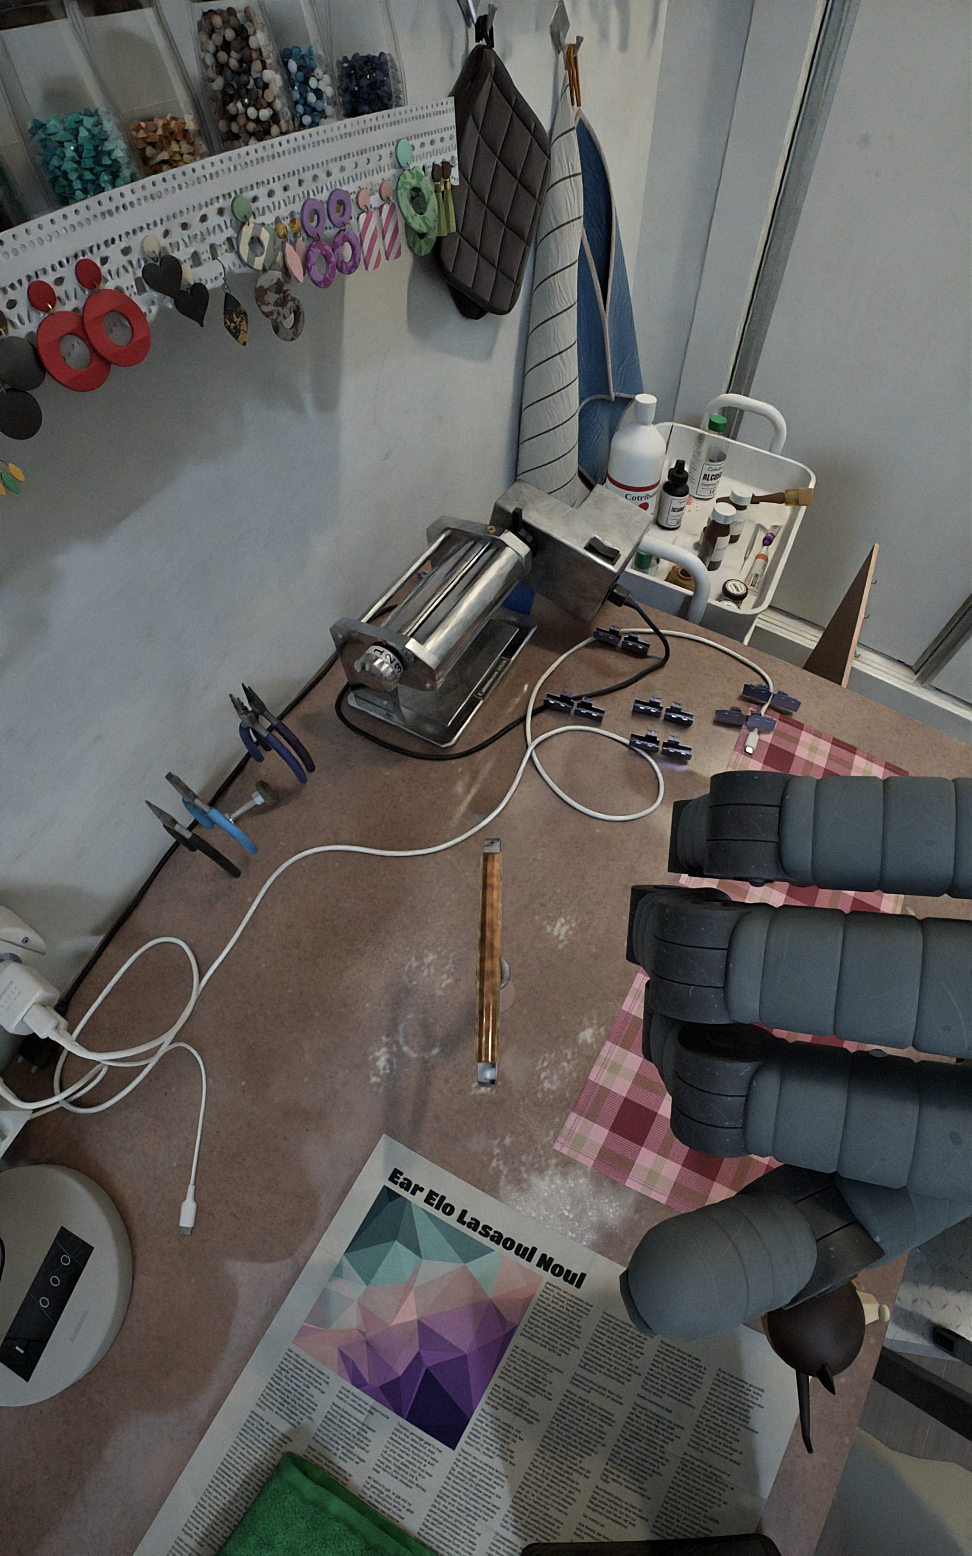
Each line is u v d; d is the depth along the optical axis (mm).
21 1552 282
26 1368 320
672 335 983
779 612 1462
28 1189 378
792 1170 77
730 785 84
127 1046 458
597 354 750
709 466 896
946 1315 769
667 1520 304
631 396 837
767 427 1091
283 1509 287
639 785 582
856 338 880
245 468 448
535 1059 462
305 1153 424
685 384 1039
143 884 531
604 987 489
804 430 1058
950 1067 69
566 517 585
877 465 1037
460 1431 332
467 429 714
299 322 315
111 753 452
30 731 375
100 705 423
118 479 355
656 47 629
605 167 572
